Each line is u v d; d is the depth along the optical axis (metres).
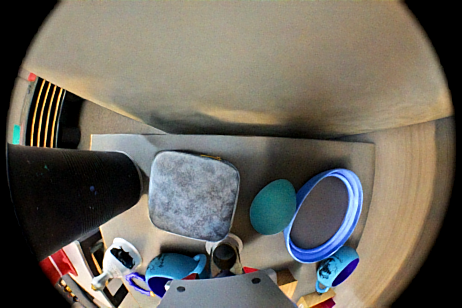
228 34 0.054
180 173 0.140
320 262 0.198
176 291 0.051
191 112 0.191
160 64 0.075
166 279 0.162
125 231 0.176
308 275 0.194
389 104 0.082
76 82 0.060
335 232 0.200
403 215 0.100
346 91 0.092
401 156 0.140
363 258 0.167
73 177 0.064
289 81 0.097
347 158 0.213
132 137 0.188
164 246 0.181
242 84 0.109
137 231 0.178
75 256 0.117
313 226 0.195
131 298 0.521
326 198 0.200
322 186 0.202
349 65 0.058
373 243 0.160
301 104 0.142
